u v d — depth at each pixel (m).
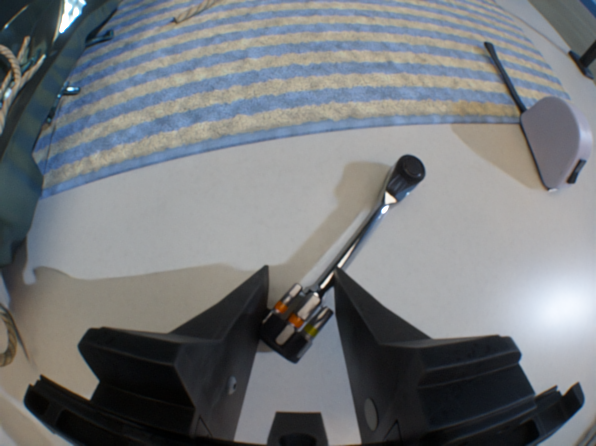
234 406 0.078
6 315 0.107
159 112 0.155
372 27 0.189
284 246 0.140
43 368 0.107
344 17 0.191
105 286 0.128
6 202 0.094
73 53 0.124
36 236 0.131
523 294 0.140
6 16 0.262
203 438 0.050
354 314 0.089
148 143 0.148
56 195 0.140
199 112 0.155
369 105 0.163
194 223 0.141
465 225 0.150
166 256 0.135
